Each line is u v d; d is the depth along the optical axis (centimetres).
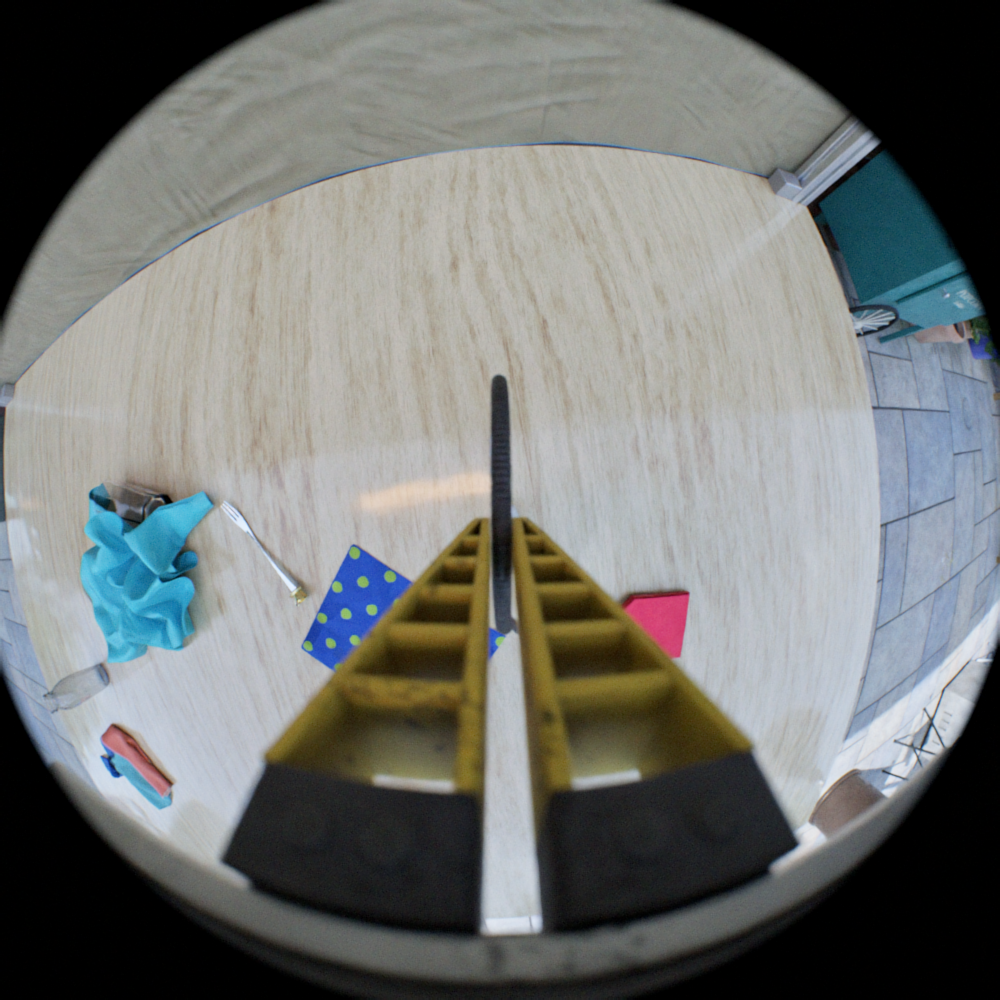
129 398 35.1
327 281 34.7
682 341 34.9
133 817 39.4
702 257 34.4
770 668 36.6
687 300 34.7
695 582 36.0
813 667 36.7
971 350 101.6
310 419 35.4
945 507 107.7
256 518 35.8
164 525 33.1
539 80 22.9
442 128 29.4
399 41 15.7
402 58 18.0
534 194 34.2
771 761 37.4
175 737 37.4
